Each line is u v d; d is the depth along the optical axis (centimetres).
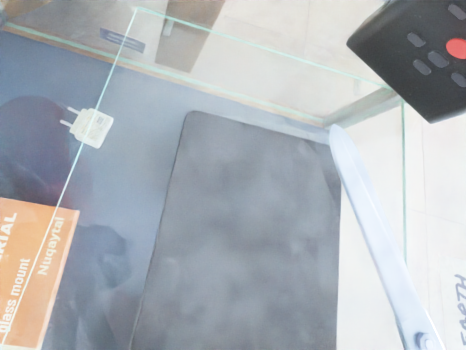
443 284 19.2
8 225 42.7
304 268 33.3
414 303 17.8
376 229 18.9
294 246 33.9
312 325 31.5
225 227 33.4
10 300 39.8
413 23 19.1
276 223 34.4
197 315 30.1
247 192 35.1
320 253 34.1
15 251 41.7
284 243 33.8
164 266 31.1
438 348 17.2
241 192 35.0
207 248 32.4
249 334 30.3
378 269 18.2
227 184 35.1
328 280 33.3
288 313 31.5
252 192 35.2
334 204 36.3
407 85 21.8
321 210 35.8
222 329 30.1
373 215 19.2
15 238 42.3
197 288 30.9
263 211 34.7
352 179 19.8
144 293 30.1
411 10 18.8
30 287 40.6
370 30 21.5
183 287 30.8
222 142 36.7
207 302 30.7
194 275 31.3
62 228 43.6
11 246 41.9
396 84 22.4
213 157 35.9
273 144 37.7
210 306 30.6
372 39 21.7
